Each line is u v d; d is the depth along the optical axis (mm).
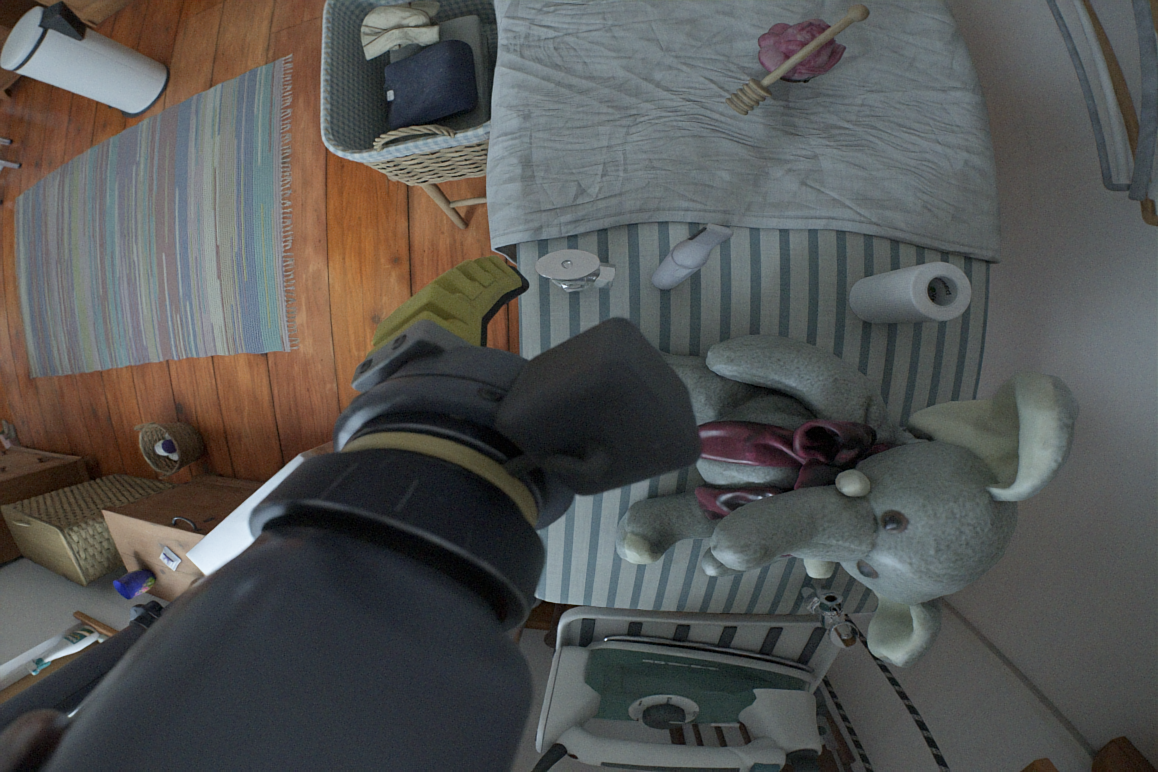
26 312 1802
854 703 502
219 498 1368
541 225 288
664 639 382
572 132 268
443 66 461
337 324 1306
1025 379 109
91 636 1061
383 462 55
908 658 138
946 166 199
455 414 70
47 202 1551
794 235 253
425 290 98
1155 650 119
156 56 1177
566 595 384
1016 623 273
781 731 266
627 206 275
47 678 261
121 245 1467
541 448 60
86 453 1934
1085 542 220
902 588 138
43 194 1548
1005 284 323
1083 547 221
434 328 84
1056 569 245
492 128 291
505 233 302
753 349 229
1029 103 204
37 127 1464
